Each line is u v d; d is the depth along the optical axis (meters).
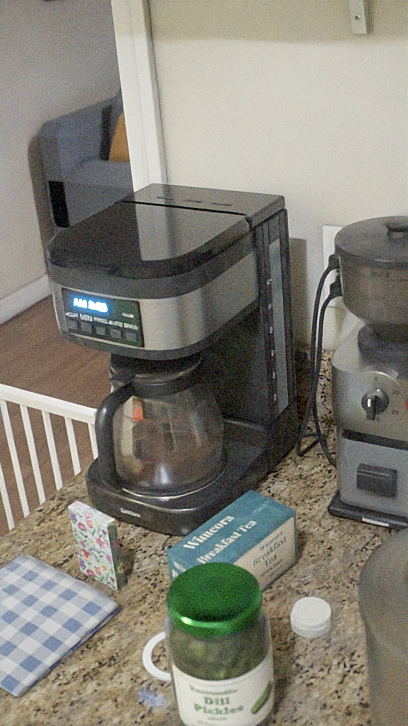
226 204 1.059
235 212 1.031
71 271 0.965
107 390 3.306
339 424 1.013
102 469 1.015
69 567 1.037
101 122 3.895
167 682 0.867
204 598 0.756
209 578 0.780
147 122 1.236
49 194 3.893
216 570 0.788
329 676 0.855
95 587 1.002
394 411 0.965
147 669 0.881
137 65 1.206
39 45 3.853
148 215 1.050
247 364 1.116
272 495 1.128
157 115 1.231
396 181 1.092
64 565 1.041
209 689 0.752
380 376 0.956
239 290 1.012
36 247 4.054
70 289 0.977
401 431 0.973
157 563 1.031
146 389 1.025
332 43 1.063
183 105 1.212
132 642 0.921
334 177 1.135
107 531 0.956
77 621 0.935
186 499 1.063
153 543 1.064
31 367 3.528
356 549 1.019
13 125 3.804
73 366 3.503
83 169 3.792
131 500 1.073
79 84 4.116
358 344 1.019
